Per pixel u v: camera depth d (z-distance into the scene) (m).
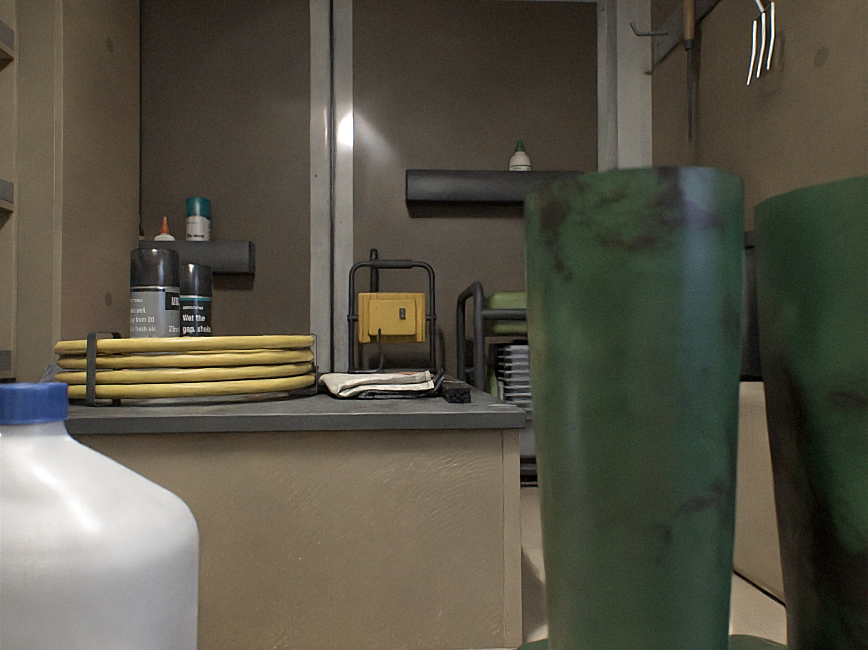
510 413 0.734
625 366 0.340
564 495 0.371
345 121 2.065
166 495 0.449
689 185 0.339
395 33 2.070
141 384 0.814
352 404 0.831
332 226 2.099
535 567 1.000
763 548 0.884
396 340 1.773
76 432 0.706
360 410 0.751
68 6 1.498
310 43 2.067
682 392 0.337
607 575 0.350
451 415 0.730
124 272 1.790
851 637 0.374
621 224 0.341
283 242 2.027
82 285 1.549
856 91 1.140
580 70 2.100
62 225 1.458
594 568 0.353
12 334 1.412
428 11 2.078
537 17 2.098
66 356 0.868
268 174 2.032
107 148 1.689
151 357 0.815
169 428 0.712
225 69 2.035
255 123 2.035
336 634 0.725
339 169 2.059
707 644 0.345
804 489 0.397
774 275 0.408
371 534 0.730
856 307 0.364
